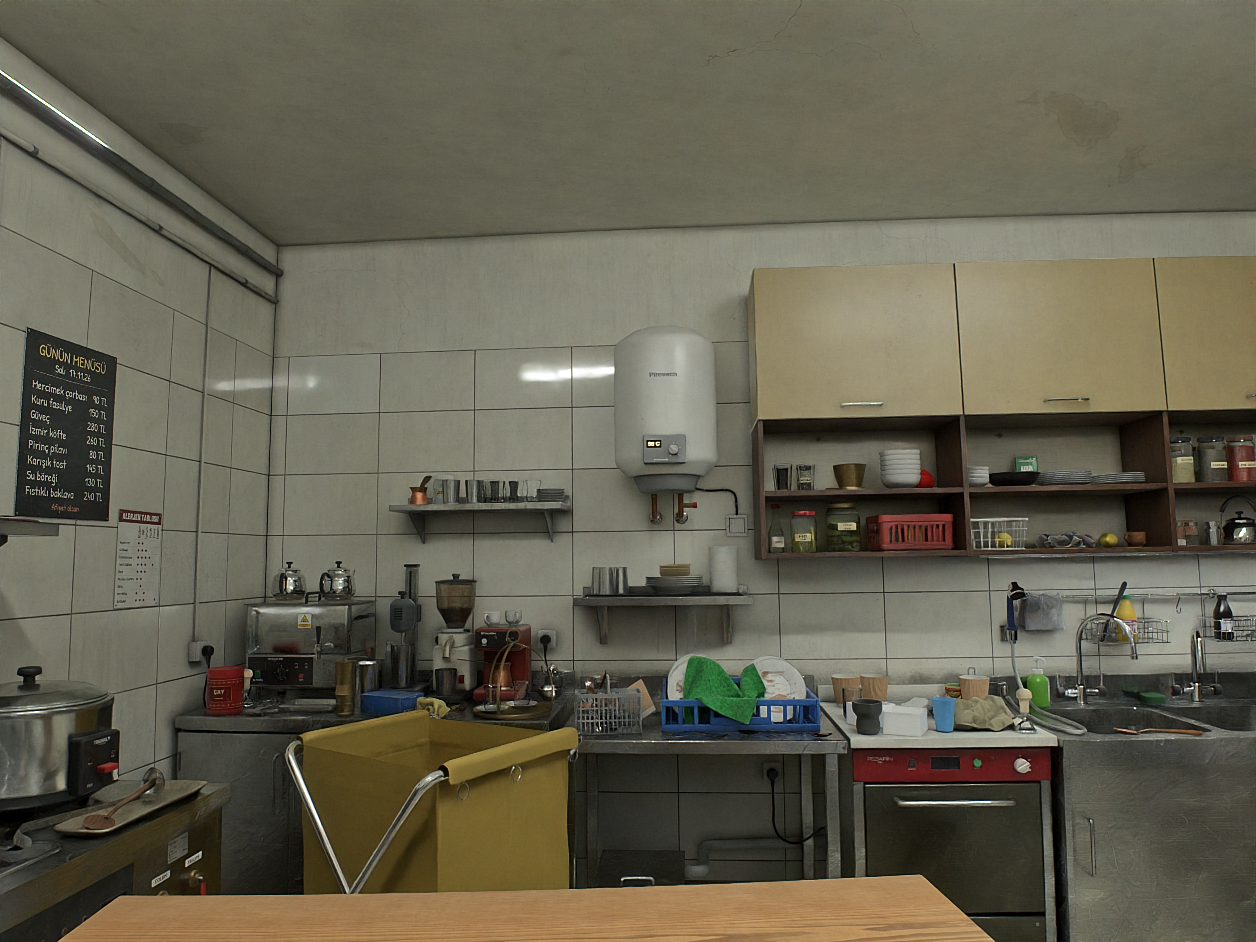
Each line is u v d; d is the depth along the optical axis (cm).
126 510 251.4
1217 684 293.4
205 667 291.9
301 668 296.1
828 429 317.6
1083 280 290.3
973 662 310.8
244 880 263.4
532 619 325.8
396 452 337.5
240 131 255.5
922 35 211.9
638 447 291.6
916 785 247.3
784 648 317.0
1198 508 309.6
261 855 263.8
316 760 207.9
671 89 237.1
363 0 195.9
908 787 247.4
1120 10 200.3
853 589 317.3
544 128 258.2
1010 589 298.6
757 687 275.0
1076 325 288.8
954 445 296.8
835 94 240.1
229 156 271.3
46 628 217.8
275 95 235.9
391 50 216.2
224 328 309.1
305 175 286.6
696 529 324.6
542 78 230.7
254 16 200.4
